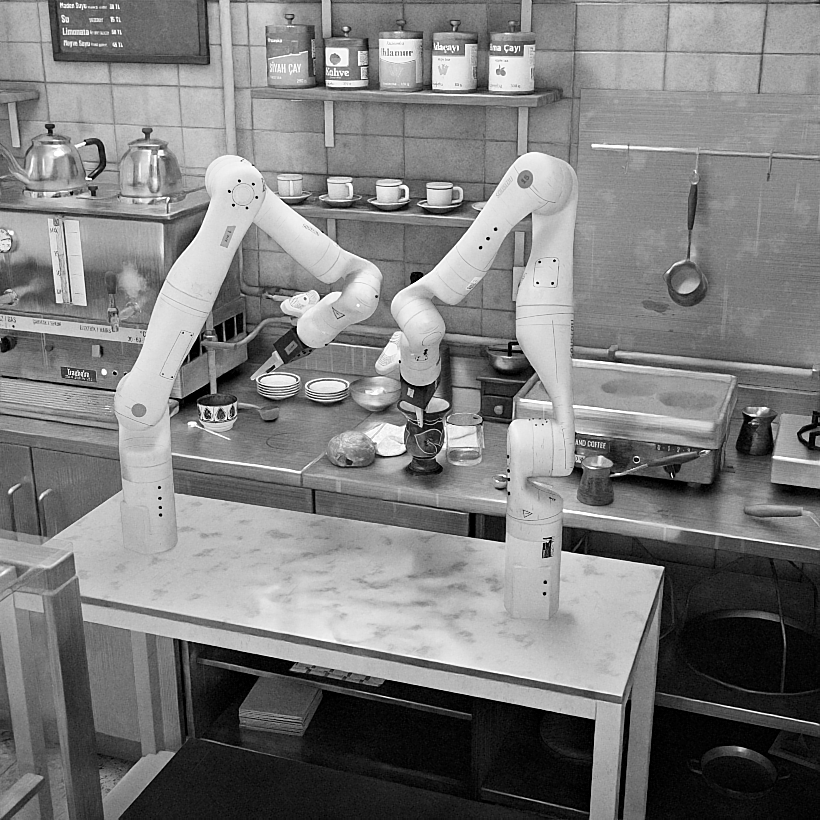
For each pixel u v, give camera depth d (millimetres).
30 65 3093
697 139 2565
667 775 2605
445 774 2689
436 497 2328
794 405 2657
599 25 2565
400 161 2821
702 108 2541
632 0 2525
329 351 3029
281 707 2847
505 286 2828
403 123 2790
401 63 2534
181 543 2222
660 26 2522
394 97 2542
